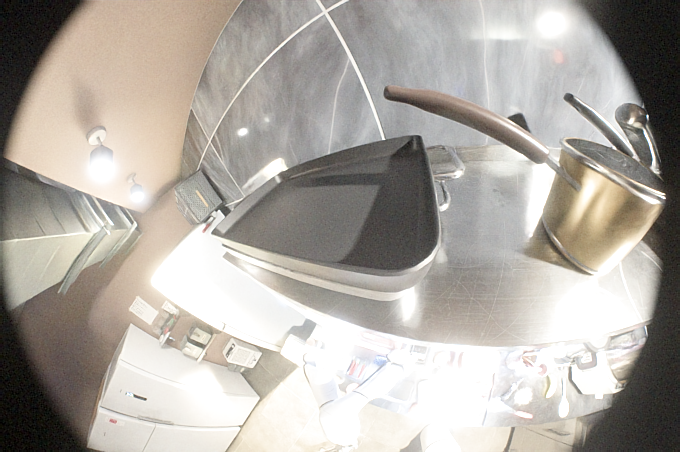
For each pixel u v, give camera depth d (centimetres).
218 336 135.0
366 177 18.5
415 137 18.0
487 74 7.2
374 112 20.7
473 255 8.6
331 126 25.7
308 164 31.3
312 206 18.3
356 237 11.1
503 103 8.4
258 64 18.9
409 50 10.7
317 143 29.7
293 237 14.7
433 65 10.8
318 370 39.0
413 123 19.0
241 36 13.4
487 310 5.4
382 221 11.2
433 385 36.5
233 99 27.5
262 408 91.1
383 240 9.8
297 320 137.4
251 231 20.9
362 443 45.1
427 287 9.0
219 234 25.5
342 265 6.3
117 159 17.0
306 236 13.9
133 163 27.4
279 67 19.0
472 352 37.1
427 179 9.9
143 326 60.0
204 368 90.8
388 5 5.9
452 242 10.5
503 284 5.7
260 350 166.7
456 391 29.7
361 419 68.1
